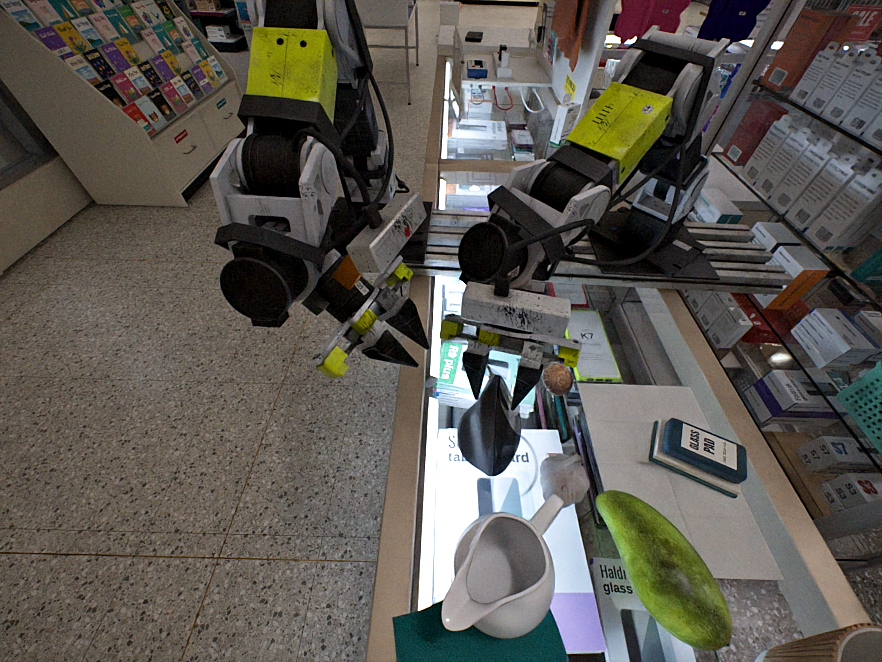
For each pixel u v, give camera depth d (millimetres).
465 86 1858
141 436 1441
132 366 1657
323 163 313
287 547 1203
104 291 1970
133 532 1221
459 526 516
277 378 1634
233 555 1185
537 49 1596
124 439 1431
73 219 2407
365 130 498
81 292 1961
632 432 483
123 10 2352
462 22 7146
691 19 8030
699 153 502
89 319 1836
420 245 666
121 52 2258
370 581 1148
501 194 364
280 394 1581
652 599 330
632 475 446
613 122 361
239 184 317
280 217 333
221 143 2955
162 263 2136
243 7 3956
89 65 2063
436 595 473
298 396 1577
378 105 3968
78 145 2232
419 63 5118
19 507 1262
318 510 1280
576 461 382
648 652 464
